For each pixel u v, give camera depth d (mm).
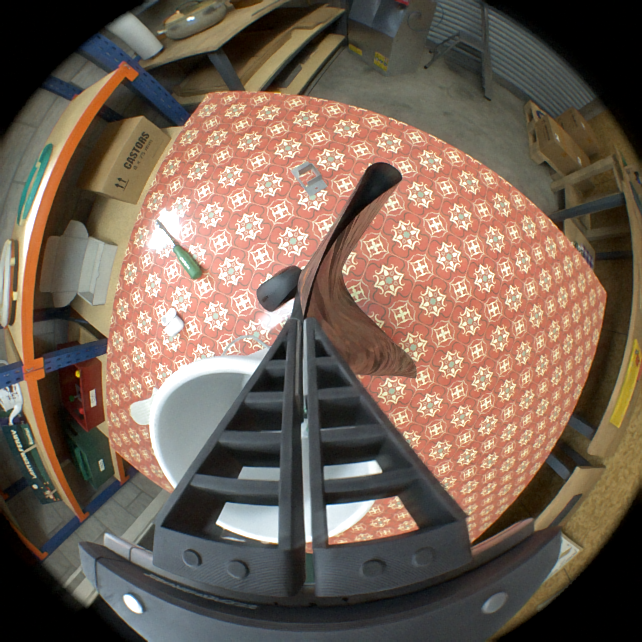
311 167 439
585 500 309
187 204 480
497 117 920
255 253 480
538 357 442
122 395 570
